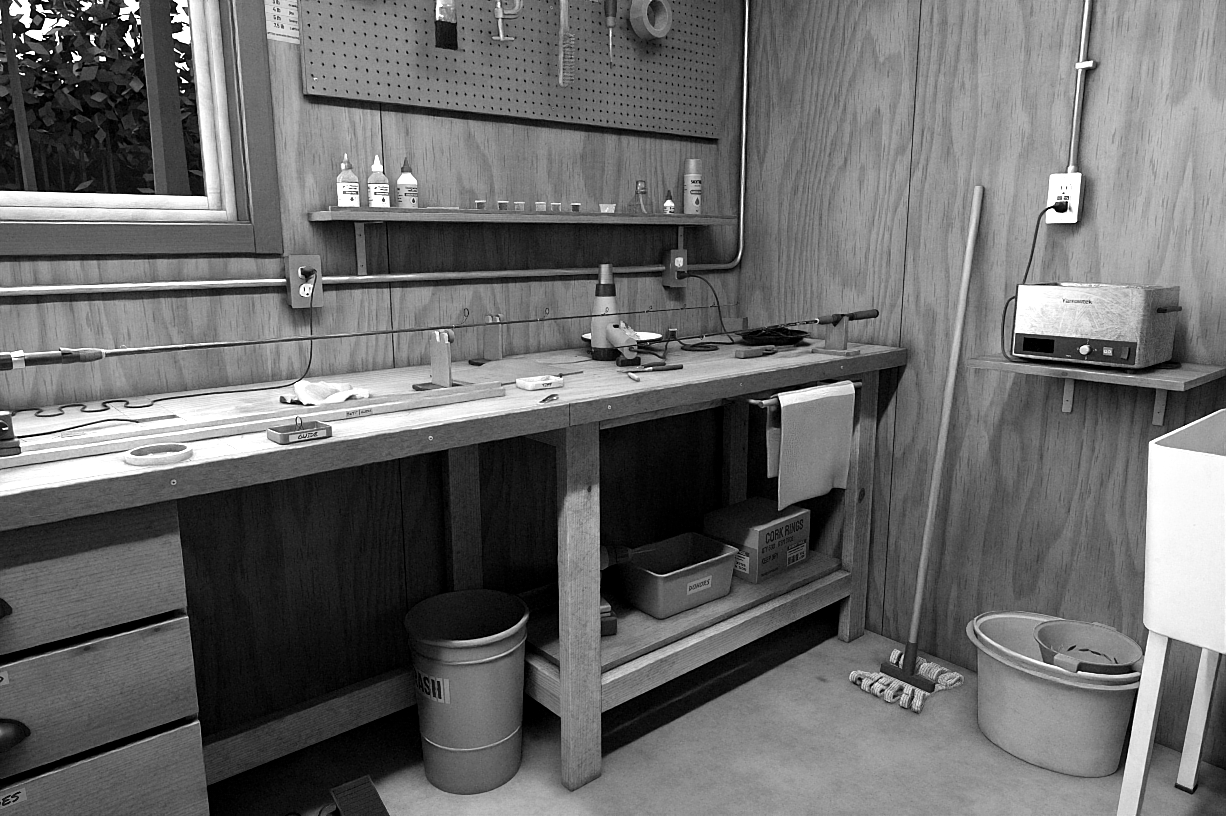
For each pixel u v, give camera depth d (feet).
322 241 6.247
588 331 8.037
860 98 7.950
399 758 6.540
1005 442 7.316
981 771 6.354
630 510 8.748
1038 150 6.807
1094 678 6.041
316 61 5.952
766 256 9.028
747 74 8.857
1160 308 5.660
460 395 5.318
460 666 5.849
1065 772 6.308
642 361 7.079
